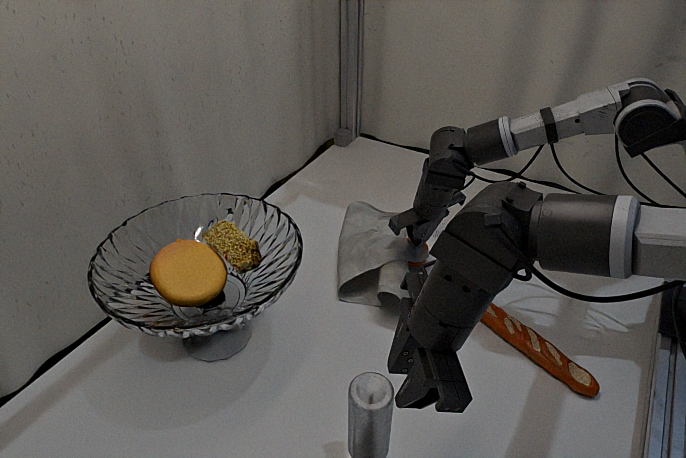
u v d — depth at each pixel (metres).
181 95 0.862
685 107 0.617
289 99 1.135
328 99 1.315
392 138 1.358
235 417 0.711
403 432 0.691
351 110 1.321
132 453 0.670
